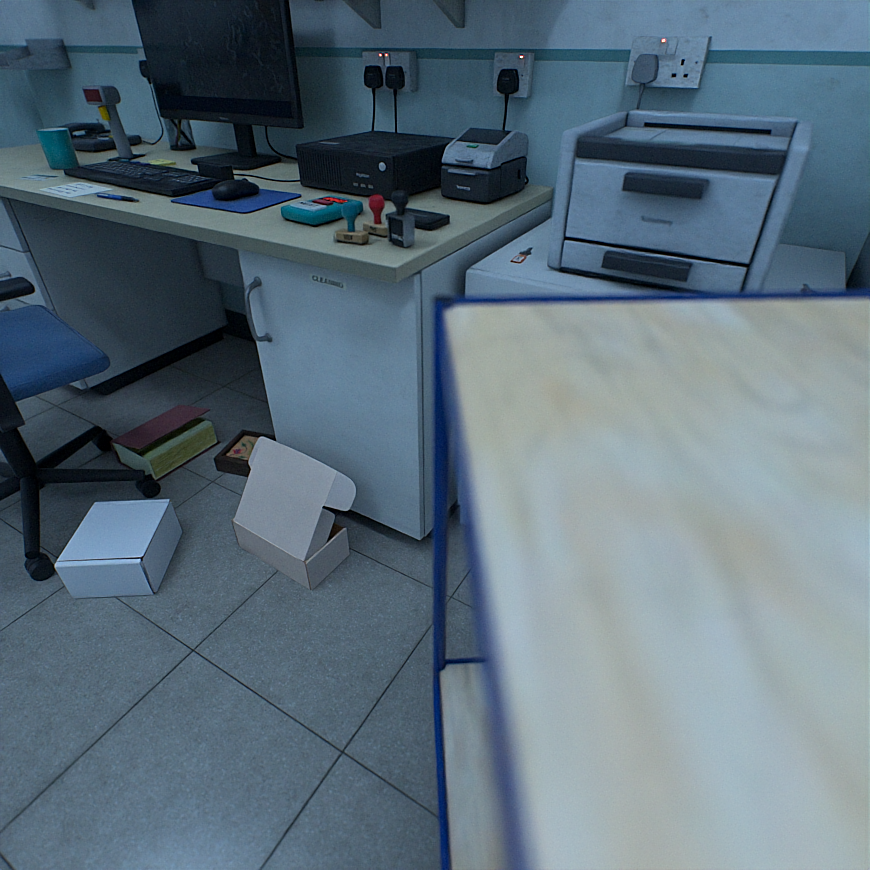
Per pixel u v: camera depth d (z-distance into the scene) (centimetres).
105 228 179.1
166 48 152.6
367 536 141.5
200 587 128.3
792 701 21.1
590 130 95.0
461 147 120.1
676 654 22.7
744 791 18.6
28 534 129.8
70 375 120.5
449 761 75.5
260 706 105.3
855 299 54.1
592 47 120.1
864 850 17.2
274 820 89.9
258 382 205.4
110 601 125.0
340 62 151.5
